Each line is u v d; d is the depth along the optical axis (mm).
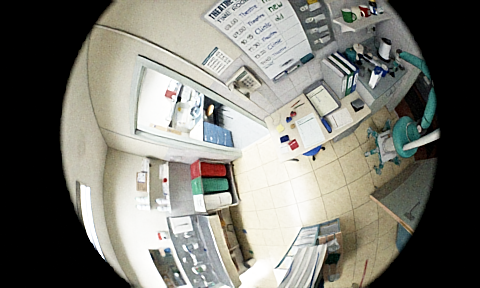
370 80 423
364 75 498
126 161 984
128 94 464
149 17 159
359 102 599
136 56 302
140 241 485
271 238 1434
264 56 620
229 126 2902
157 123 1796
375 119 875
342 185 1065
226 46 519
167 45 371
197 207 1525
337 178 1145
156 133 1085
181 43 403
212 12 299
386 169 622
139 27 167
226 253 1105
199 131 2039
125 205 646
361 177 899
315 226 1090
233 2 272
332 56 611
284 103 1149
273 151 1930
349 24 249
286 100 1111
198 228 1431
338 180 1127
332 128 795
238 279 779
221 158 2195
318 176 1339
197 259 955
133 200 816
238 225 1952
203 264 934
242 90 817
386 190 460
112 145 754
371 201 661
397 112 546
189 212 1516
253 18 377
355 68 465
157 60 415
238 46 525
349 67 499
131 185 906
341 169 1141
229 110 3086
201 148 1620
